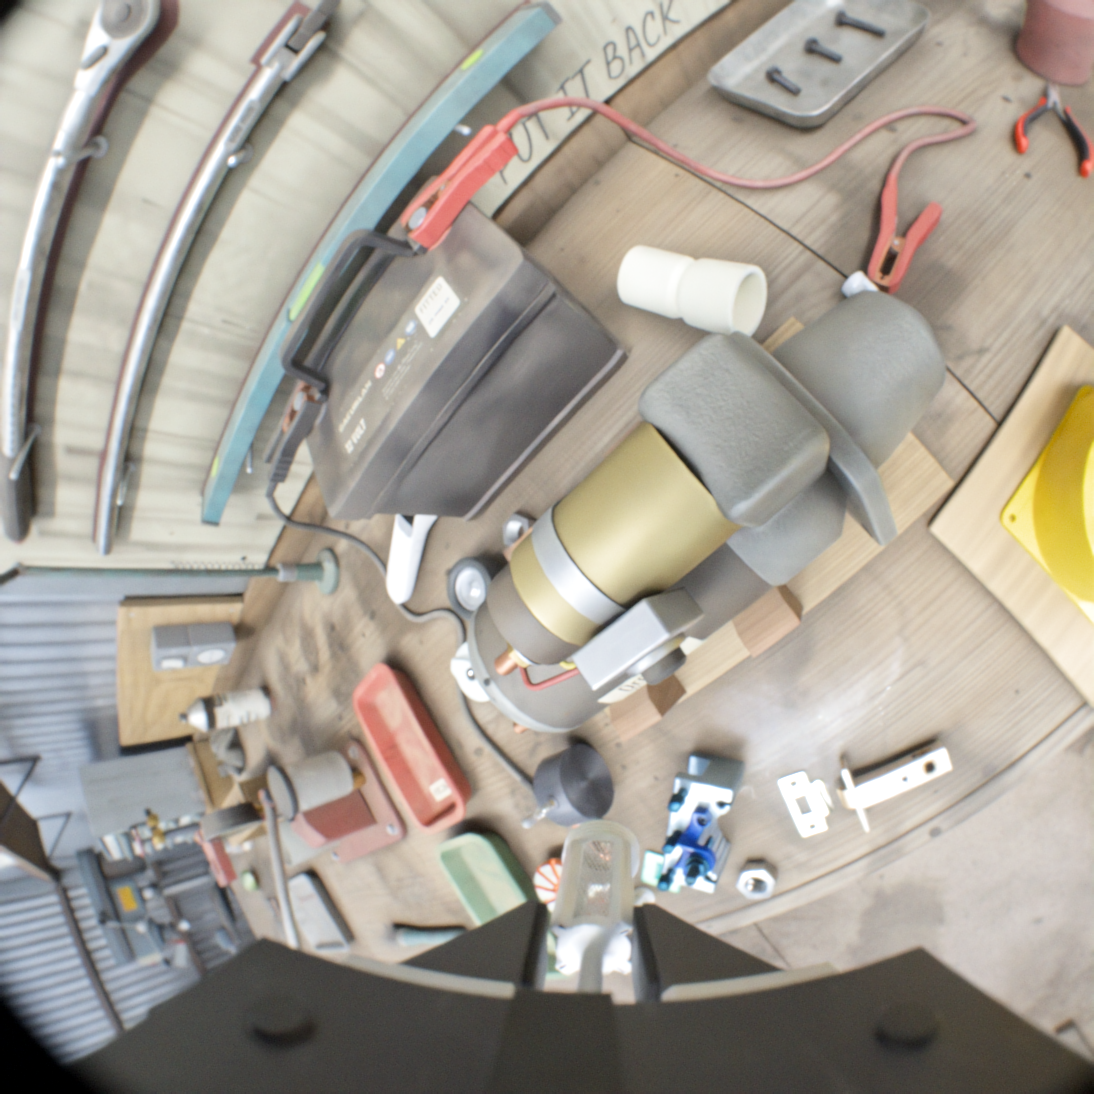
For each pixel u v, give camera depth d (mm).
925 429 272
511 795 422
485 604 288
